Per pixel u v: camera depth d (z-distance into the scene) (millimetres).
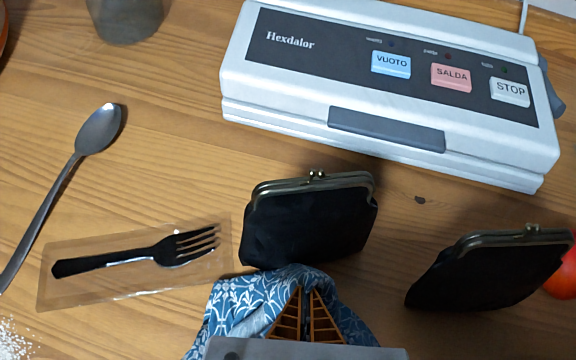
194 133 431
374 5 453
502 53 429
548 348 329
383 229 383
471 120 371
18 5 533
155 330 326
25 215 371
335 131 407
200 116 444
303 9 450
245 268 356
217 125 439
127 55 488
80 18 520
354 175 281
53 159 405
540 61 433
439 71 393
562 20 502
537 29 521
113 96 453
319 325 200
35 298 331
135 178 399
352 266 362
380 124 373
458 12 536
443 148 362
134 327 326
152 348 318
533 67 416
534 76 408
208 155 417
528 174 389
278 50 407
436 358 325
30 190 385
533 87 400
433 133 370
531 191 400
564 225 394
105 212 378
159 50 495
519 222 394
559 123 467
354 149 419
